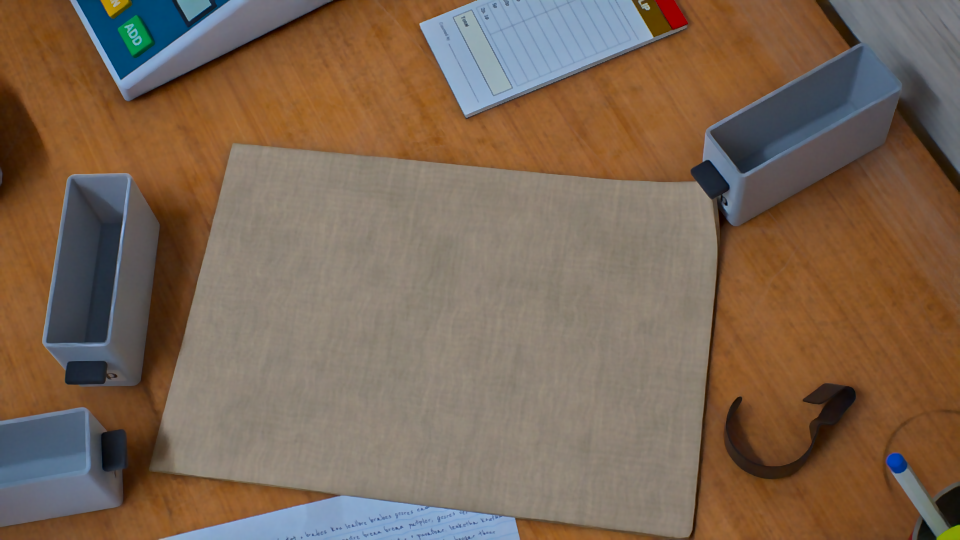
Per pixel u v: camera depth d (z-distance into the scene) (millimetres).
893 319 859
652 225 892
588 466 833
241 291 898
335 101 955
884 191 894
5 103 976
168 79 961
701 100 931
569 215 901
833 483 822
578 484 829
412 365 868
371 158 930
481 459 840
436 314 881
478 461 840
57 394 885
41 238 931
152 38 948
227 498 848
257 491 848
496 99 938
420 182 919
